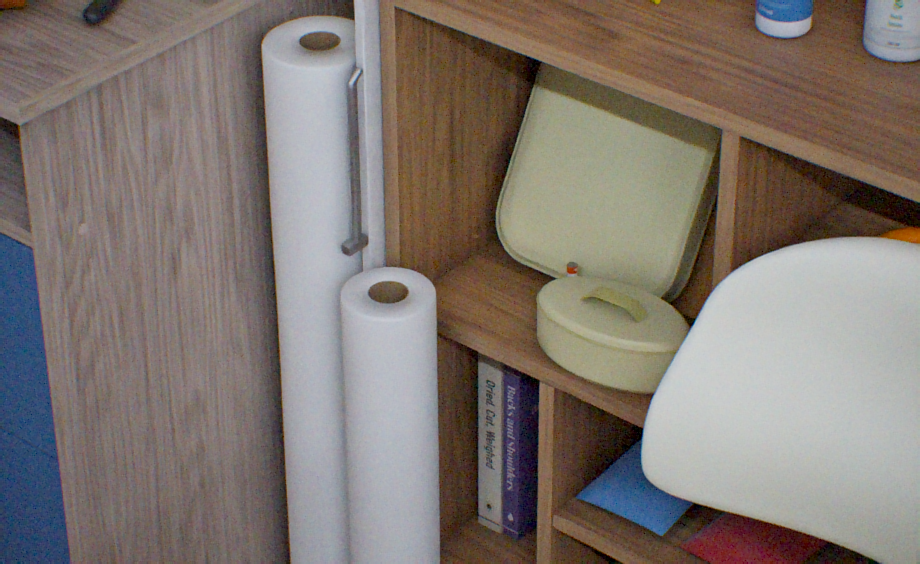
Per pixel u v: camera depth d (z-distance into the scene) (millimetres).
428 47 2326
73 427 2386
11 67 2208
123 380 2422
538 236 2464
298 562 2663
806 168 2172
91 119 2250
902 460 1676
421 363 2365
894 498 1685
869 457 1693
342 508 2593
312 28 2368
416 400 2384
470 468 2668
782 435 1732
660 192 2382
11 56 2227
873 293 1666
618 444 2495
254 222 2501
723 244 2115
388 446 2406
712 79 2093
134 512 2512
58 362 2334
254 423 2625
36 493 2475
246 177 2464
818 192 2210
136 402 2450
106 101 2258
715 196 2387
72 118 2229
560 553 2478
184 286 2446
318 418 2529
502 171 2507
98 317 2357
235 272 2505
